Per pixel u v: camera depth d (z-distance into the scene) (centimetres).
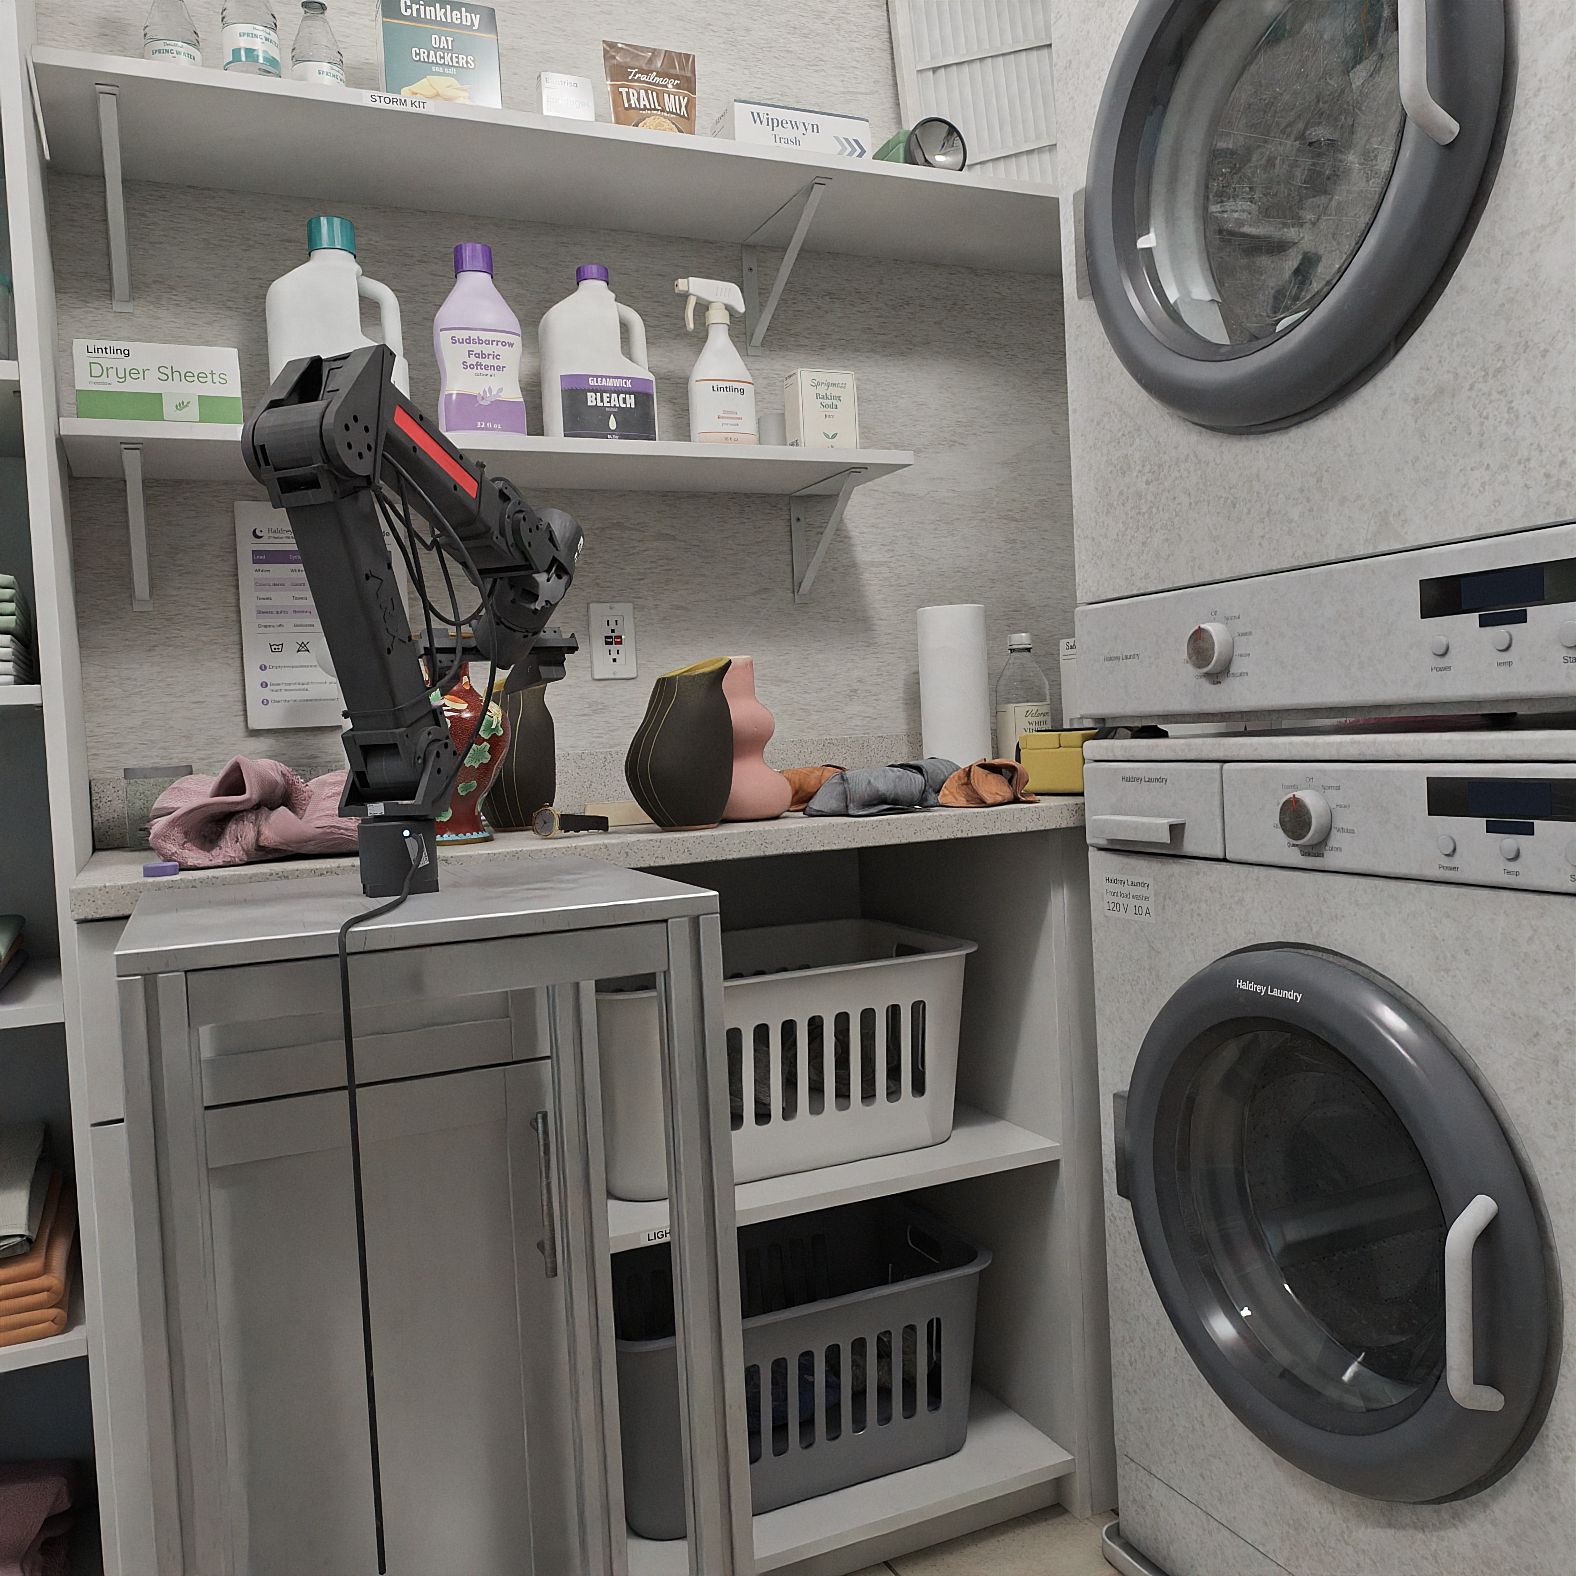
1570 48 104.3
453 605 123.6
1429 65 110.0
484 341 178.4
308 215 186.3
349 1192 136.9
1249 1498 146.3
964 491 229.0
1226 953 144.4
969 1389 178.6
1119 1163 158.2
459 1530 141.7
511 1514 143.9
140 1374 128.6
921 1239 208.8
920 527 225.6
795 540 216.0
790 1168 166.9
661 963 100.2
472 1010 141.8
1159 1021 147.9
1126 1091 158.9
